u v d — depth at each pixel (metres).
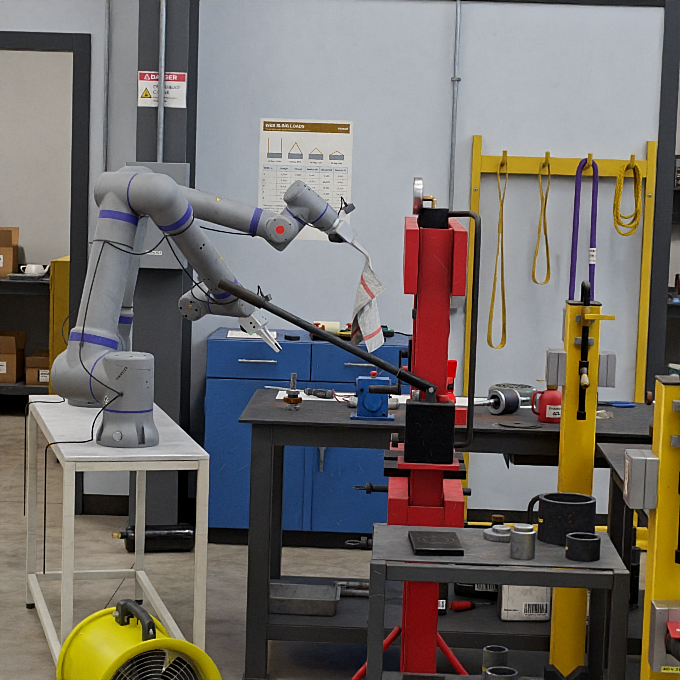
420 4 7.924
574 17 7.906
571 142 7.965
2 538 7.662
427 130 7.982
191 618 6.446
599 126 7.953
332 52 7.960
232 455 7.603
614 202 7.826
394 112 7.978
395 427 5.543
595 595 4.108
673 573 3.463
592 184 7.830
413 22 7.933
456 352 8.083
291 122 7.998
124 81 8.006
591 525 3.971
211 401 7.582
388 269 8.054
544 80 7.940
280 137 8.007
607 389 8.077
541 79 7.940
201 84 7.995
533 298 8.045
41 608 6.009
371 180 8.014
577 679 4.008
